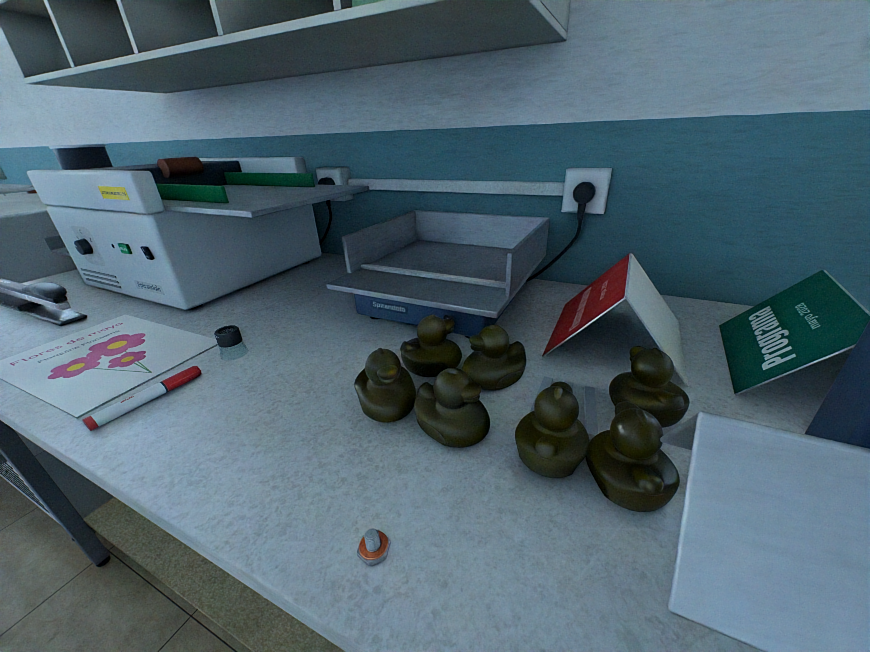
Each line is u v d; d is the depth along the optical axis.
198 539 0.324
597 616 0.263
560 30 0.601
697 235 0.697
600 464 0.334
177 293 0.720
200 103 1.094
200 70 0.792
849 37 0.518
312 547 0.314
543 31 0.583
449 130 0.813
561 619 0.262
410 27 0.534
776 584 0.150
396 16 0.482
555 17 0.560
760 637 0.148
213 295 0.780
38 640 1.021
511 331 0.641
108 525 1.126
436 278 0.652
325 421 0.453
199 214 0.725
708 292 0.730
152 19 0.686
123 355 0.606
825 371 0.509
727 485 0.163
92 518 1.149
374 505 0.348
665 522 0.323
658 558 0.296
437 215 0.850
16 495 1.452
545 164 0.758
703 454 0.169
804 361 0.426
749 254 0.675
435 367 0.514
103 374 0.558
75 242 0.778
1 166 1.848
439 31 0.561
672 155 0.661
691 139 0.640
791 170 0.602
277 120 1.000
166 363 0.579
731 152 0.625
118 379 0.544
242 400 0.495
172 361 0.584
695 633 0.252
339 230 1.073
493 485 0.363
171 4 0.708
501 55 0.709
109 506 1.186
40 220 1.016
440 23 0.520
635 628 0.256
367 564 0.298
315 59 0.726
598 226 0.765
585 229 0.779
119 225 0.702
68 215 0.774
